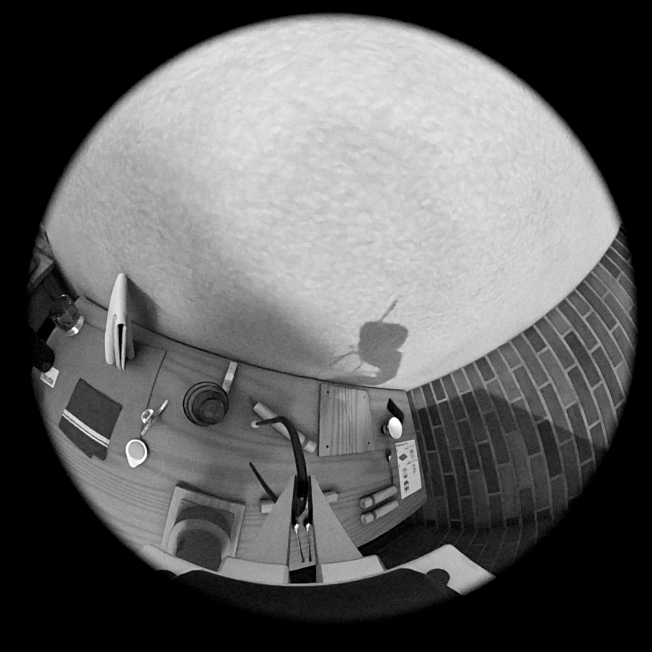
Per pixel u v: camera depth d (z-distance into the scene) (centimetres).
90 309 16.9
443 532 25.5
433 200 14.3
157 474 13.8
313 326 32.1
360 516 29.3
